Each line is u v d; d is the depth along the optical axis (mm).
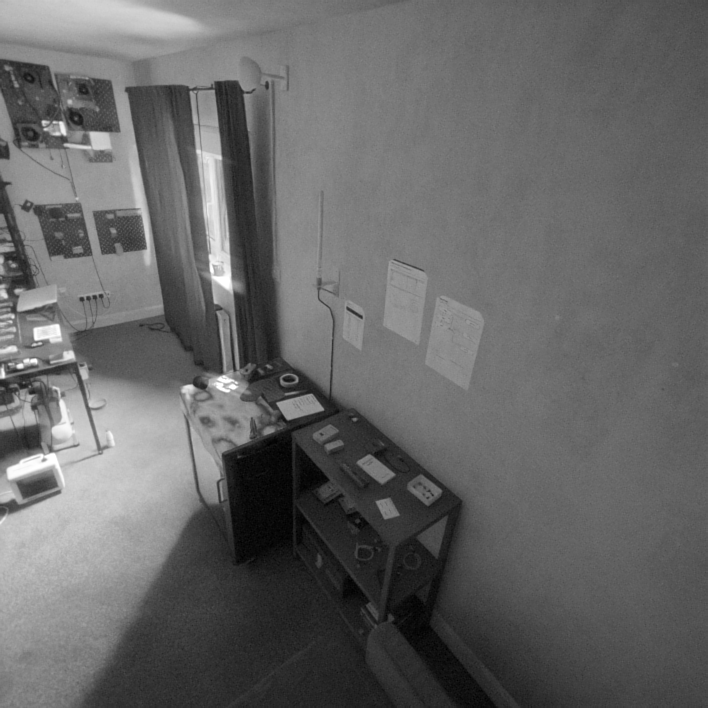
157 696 1734
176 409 3370
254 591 2128
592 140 990
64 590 2080
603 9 916
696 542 1023
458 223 1355
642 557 1136
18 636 1903
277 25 1790
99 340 4262
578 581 1316
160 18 1825
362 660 1543
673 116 864
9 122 3463
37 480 2472
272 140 2120
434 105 1317
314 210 1996
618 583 1210
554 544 1354
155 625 1962
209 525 2450
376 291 1772
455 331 1475
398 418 1862
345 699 1419
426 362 1631
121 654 1855
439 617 1969
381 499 1599
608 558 1215
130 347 4177
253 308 2482
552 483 1306
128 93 3525
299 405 2101
